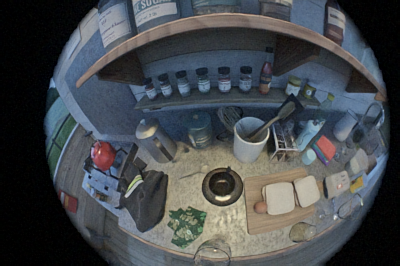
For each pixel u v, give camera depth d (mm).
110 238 502
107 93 445
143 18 116
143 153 498
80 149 672
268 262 488
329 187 259
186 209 323
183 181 406
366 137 379
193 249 224
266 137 359
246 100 392
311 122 345
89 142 846
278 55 306
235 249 221
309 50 154
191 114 460
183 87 385
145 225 239
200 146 486
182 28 108
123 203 286
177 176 420
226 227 283
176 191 378
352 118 315
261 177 378
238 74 420
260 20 95
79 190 482
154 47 322
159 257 551
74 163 528
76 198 374
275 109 523
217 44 331
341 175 252
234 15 94
